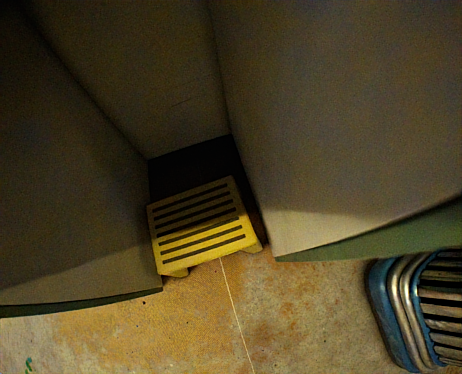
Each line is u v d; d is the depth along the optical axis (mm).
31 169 236
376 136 73
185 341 601
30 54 228
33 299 169
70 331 605
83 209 360
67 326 616
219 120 767
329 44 79
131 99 542
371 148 79
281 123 195
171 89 565
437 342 287
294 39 108
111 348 582
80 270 293
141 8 319
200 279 706
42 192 254
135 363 556
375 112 69
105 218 435
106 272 368
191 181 893
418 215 60
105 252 391
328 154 122
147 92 542
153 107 604
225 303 659
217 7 281
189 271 723
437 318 310
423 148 50
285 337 582
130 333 616
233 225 570
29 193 223
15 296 142
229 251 539
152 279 562
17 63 198
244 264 718
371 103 70
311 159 152
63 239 277
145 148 774
